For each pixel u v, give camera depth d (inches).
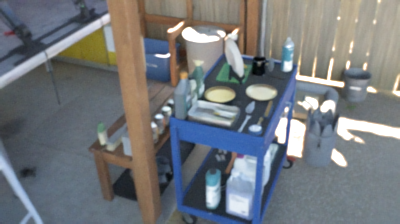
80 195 106.18
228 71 95.40
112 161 95.12
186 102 77.90
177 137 81.91
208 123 77.19
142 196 87.77
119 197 105.17
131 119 76.26
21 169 115.57
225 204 92.64
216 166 103.73
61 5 134.48
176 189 89.73
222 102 83.45
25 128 132.72
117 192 106.34
